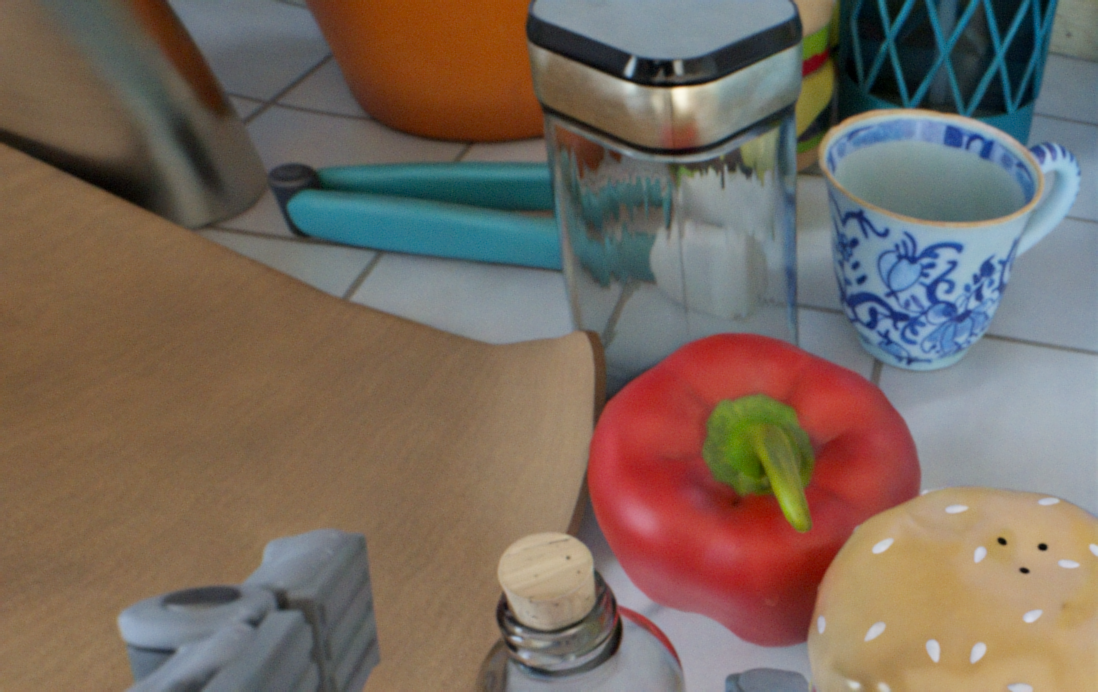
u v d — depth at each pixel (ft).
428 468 0.983
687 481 0.769
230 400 0.999
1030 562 0.652
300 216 1.171
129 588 0.837
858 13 1.392
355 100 1.447
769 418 0.818
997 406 1.201
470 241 1.177
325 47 1.537
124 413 0.963
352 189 1.208
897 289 1.090
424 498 0.959
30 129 1.087
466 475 0.984
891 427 0.838
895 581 0.627
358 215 1.161
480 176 1.230
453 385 1.053
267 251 1.189
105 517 0.882
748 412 0.819
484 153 1.394
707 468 0.792
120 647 0.801
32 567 0.839
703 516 0.755
